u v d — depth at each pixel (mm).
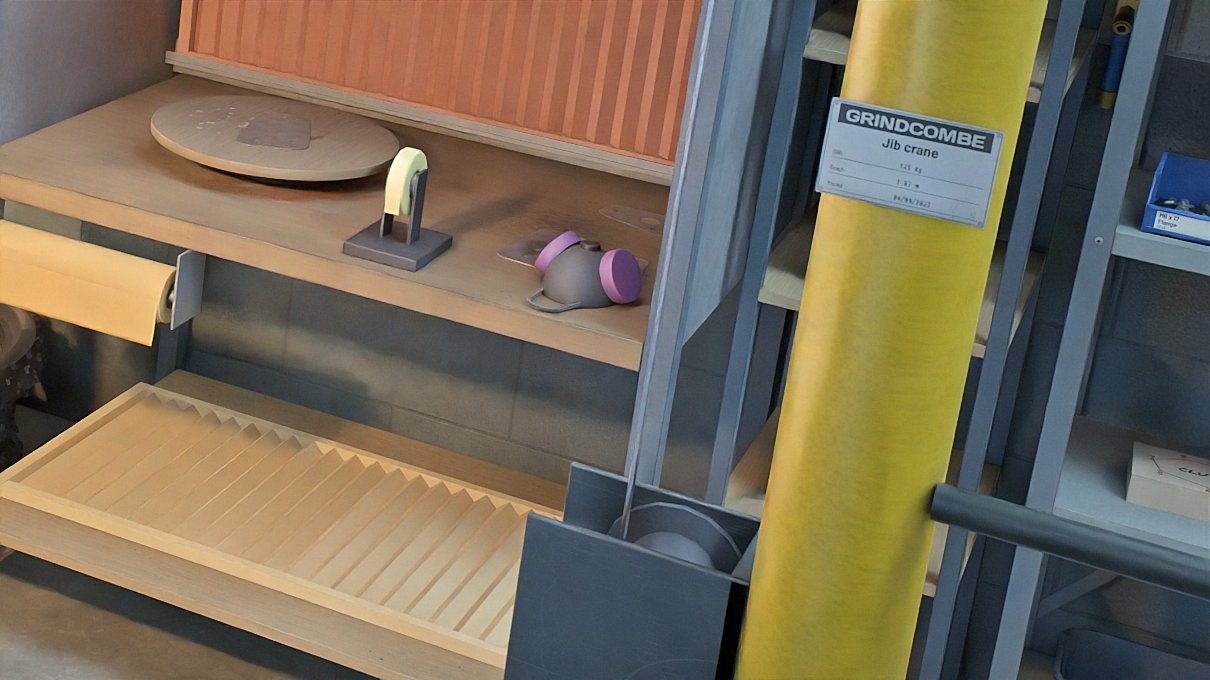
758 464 3215
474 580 3249
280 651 3410
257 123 3231
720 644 1310
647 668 1335
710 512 1394
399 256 2837
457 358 3759
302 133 3205
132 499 3395
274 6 3580
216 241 2922
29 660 3306
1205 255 2801
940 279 1177
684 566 1310
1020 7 1139
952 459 3319
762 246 2905
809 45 2825
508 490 3609
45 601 3483
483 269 2875
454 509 3488
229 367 3976
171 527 3335
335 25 3533
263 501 3455
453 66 3463
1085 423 3256
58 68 3336
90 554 3235
